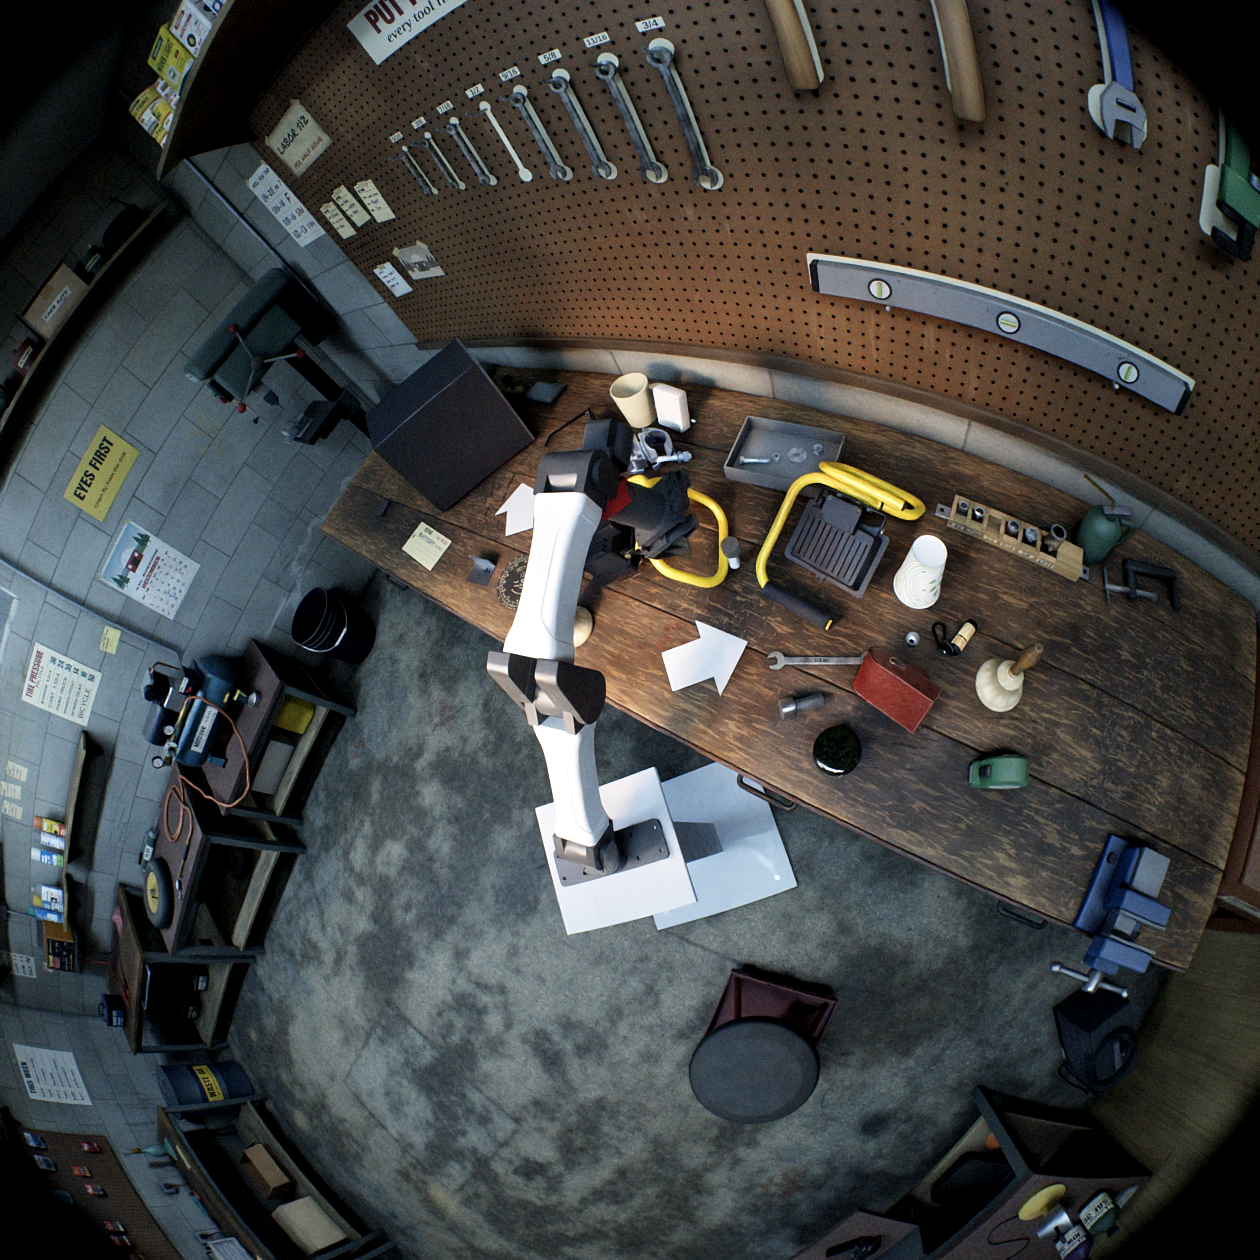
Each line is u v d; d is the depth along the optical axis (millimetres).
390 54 369
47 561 1053
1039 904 452
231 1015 1878
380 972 1696
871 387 735
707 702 759
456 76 425
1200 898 292
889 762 624
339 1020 1658
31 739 1073
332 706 2143
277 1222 756
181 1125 1028
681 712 769
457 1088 1378
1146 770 435
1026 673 581
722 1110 808
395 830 1938
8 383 574
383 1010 1617
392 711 2187
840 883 1298
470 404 974
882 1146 830
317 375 1499
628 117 445
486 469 1124
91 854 1392
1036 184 251
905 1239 397
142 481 1366
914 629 677
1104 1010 599
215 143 493
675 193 571
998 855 509
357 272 1139
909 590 664
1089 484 580
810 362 777
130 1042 1133
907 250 466
